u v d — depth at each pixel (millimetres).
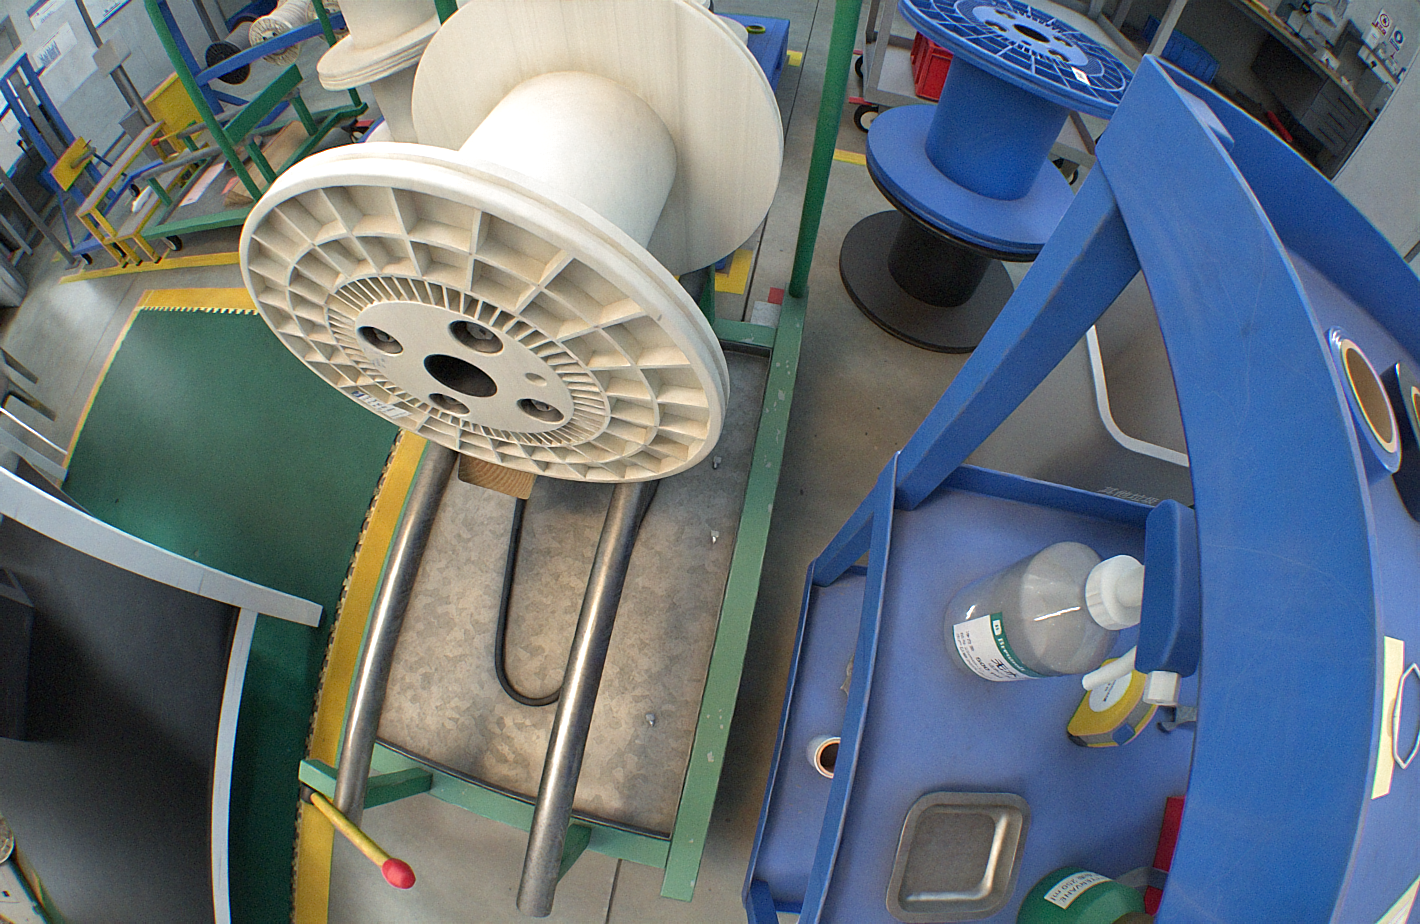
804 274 802
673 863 544
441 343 335
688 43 351
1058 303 173
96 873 305
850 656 670
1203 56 1476
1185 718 320
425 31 753
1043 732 331
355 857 630
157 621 544
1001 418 254
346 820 375
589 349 334
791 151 1243
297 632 773
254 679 730
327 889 593
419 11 746
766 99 393
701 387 356
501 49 364
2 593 399
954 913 265
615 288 275
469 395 407
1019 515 396
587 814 583
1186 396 92
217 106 1176
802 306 846
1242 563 68
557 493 750
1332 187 87
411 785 517
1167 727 319
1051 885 268
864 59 1217
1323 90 1016
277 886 572
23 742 359
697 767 593
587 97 377
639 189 408
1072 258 155
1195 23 1560
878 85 1195
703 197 514
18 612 442
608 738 627
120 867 340
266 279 306
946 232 745
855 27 435
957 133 679
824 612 692
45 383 1028
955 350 999
